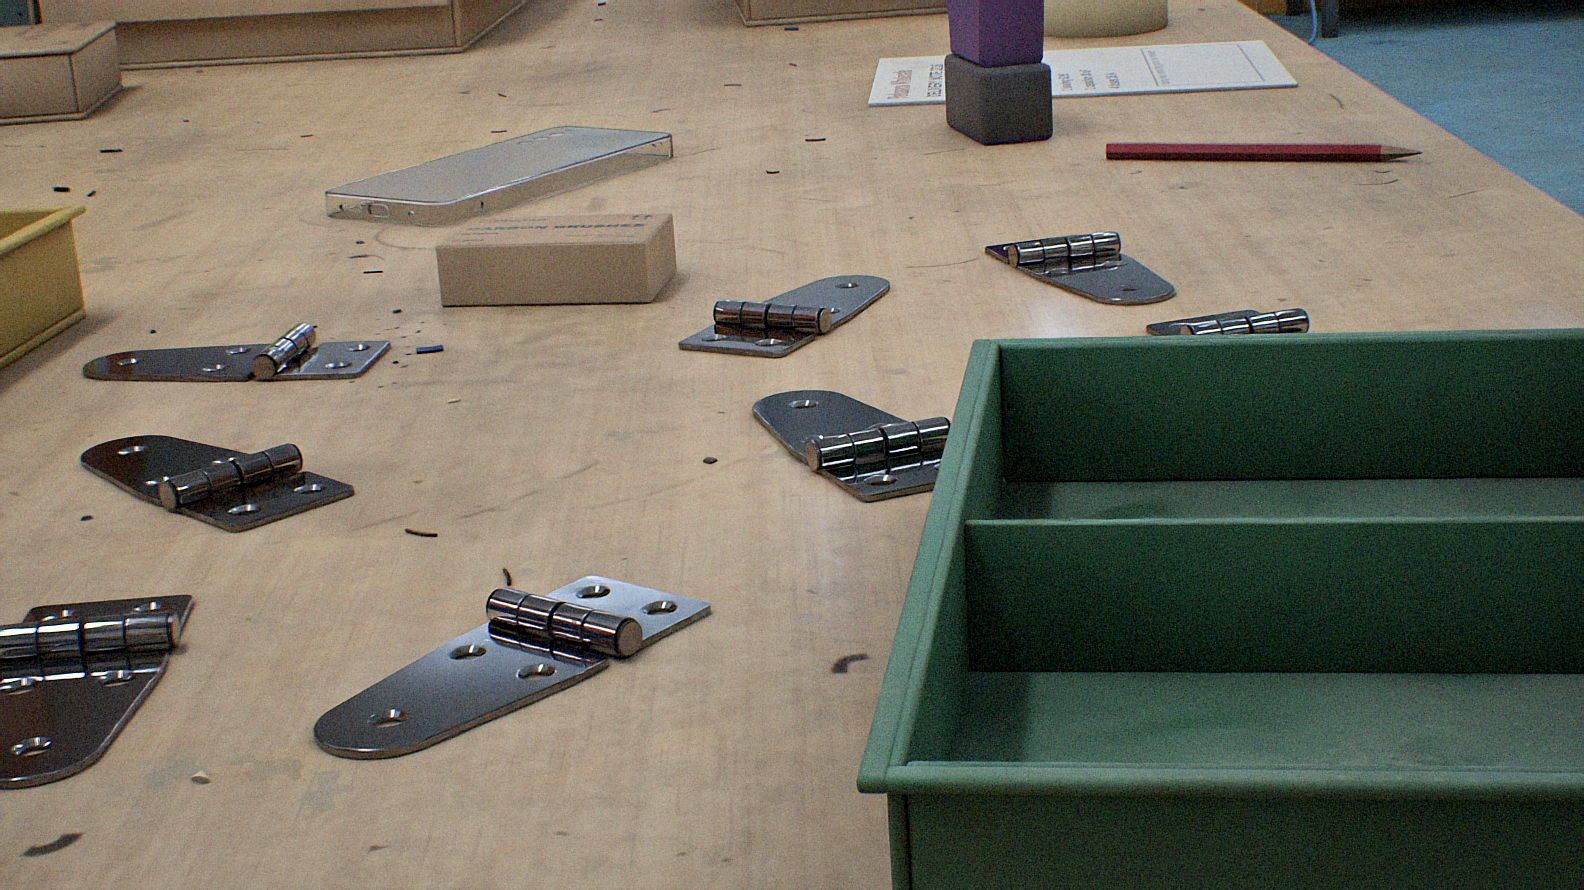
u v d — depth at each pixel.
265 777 0.457
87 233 0.974
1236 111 1.087
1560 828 0.341
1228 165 0.969
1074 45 1.314
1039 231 0.873
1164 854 0.351
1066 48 1.305
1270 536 0.457
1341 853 0.347
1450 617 0.457
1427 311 0.733
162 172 1.100
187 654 0.520
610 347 0.750
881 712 0.372
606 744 0.462
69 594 0.561
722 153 1.062
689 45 1.406
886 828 0.421
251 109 1.268
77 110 1.265
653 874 0.409
